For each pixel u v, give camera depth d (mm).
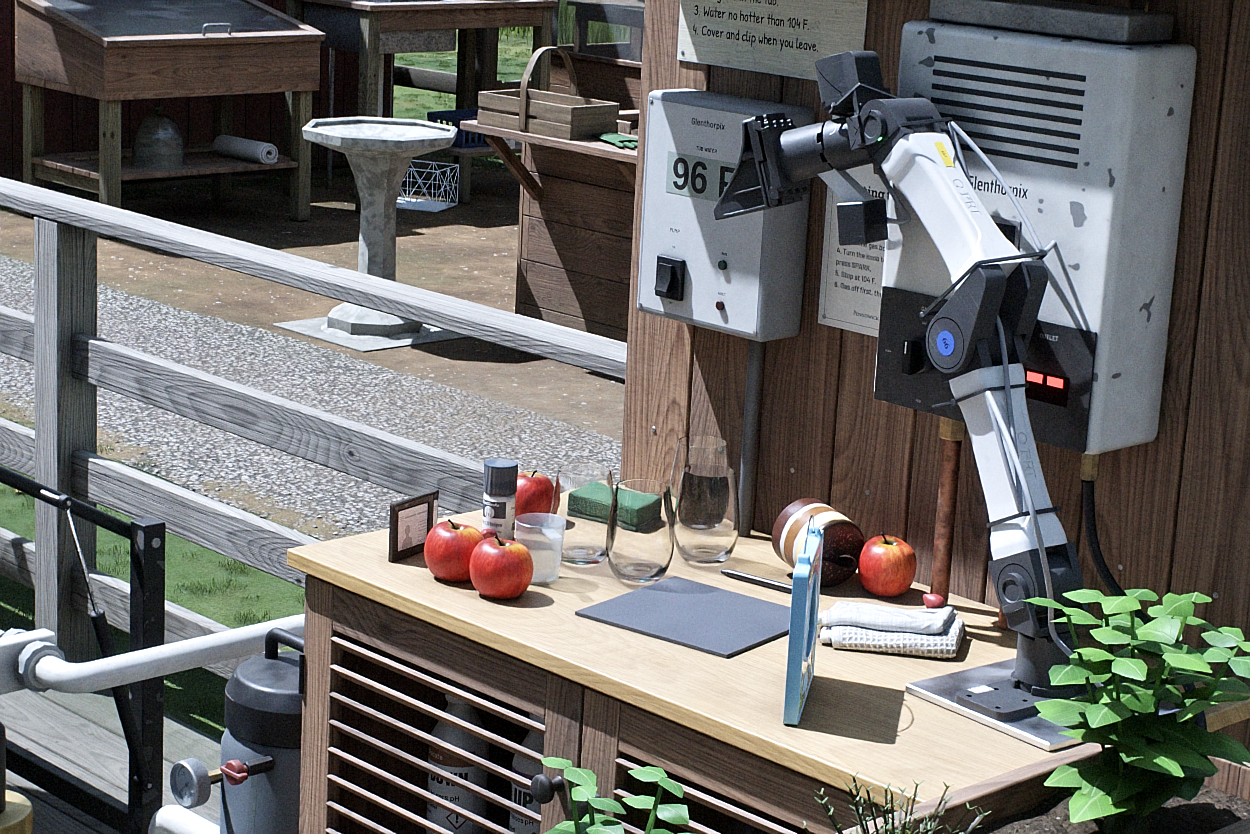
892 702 2655
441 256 9852
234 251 4459
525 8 11110
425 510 3080
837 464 3144
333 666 3061
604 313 8009
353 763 3064
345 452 4329
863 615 2828
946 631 2822
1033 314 2681
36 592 5058
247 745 3268
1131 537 2844
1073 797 1737
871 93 2789
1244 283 2699
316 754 3108
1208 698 1734
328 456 4365
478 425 7283
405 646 2955
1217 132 2706
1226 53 2687
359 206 10736
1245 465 2727
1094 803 1716
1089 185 2668
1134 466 2829
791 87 3118
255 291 9000
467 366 8015
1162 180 2692
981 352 2654
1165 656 1704
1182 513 2792
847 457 3130
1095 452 2717
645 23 3283
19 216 10227
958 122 2780
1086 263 2684
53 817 4424
